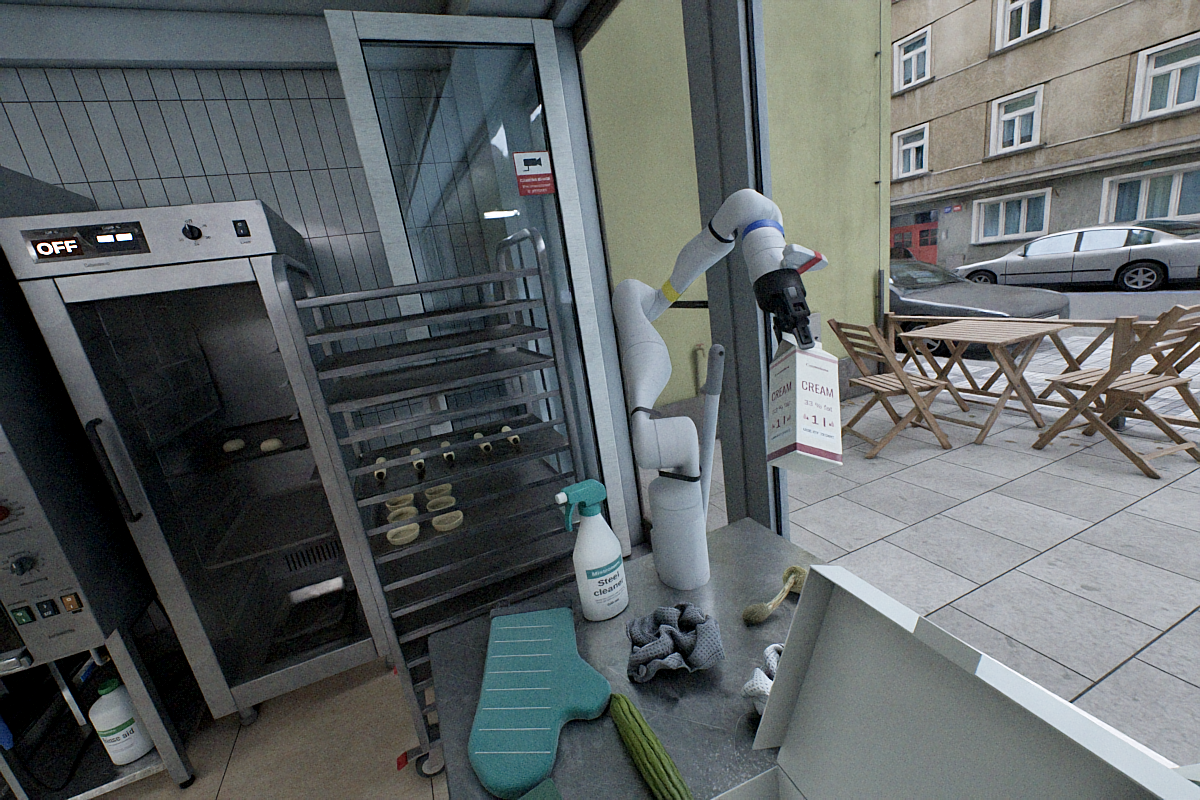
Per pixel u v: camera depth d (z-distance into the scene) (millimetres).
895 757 369
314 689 1797
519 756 561
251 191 1998
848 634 421
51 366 1343
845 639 423
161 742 1429
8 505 1158
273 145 1998
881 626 396
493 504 1454
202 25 1796
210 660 1529
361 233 2176
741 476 1395
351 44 1541
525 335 1257
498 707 630
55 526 1210
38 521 1184
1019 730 306
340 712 1677
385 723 1607
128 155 1838
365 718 1638
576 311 1995
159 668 1856
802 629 439
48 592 1217
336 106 2054
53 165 1767
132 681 1373
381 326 1125
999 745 314
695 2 1117
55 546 1206
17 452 1154
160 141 1864
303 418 1502
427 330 1785
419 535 1330
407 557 1542
